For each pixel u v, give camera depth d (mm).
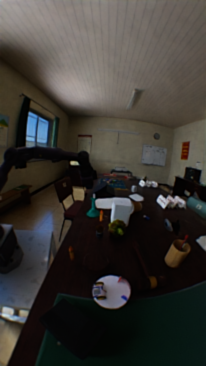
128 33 597
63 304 171
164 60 962
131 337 104
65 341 74
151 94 2168
